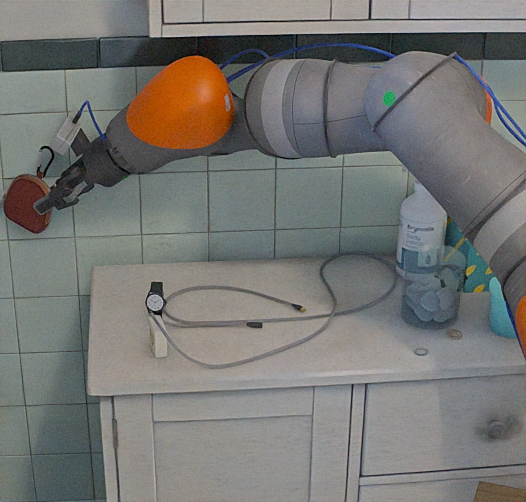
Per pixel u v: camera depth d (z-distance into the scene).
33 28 1.832
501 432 1.790
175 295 1.913
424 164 1.470
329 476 1.827
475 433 1.820
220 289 1.932
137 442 1.761
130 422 1.743
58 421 2.159
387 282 1.958
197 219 2.004
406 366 1.741
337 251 2.060
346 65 1.641
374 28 1.713
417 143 1.462
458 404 1.791
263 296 1.909
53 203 1.857
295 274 1.978
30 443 2.175
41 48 1.839
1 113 1.883
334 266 2.004
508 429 1.824
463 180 1.455
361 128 1.619
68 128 1.817
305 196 2.006
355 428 1.792
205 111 1.713
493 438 1.796
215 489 1.823
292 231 2.033
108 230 1.996
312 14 1.693
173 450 1.782
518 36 1.912
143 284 1.942
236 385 1.716
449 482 1.860
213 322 1.835
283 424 1.781
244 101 1.654
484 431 1.820
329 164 1.984
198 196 1.986
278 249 2.046
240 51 1.876
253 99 1.639
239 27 1.692
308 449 1.807
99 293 1.915
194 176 1.969
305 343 1.793
